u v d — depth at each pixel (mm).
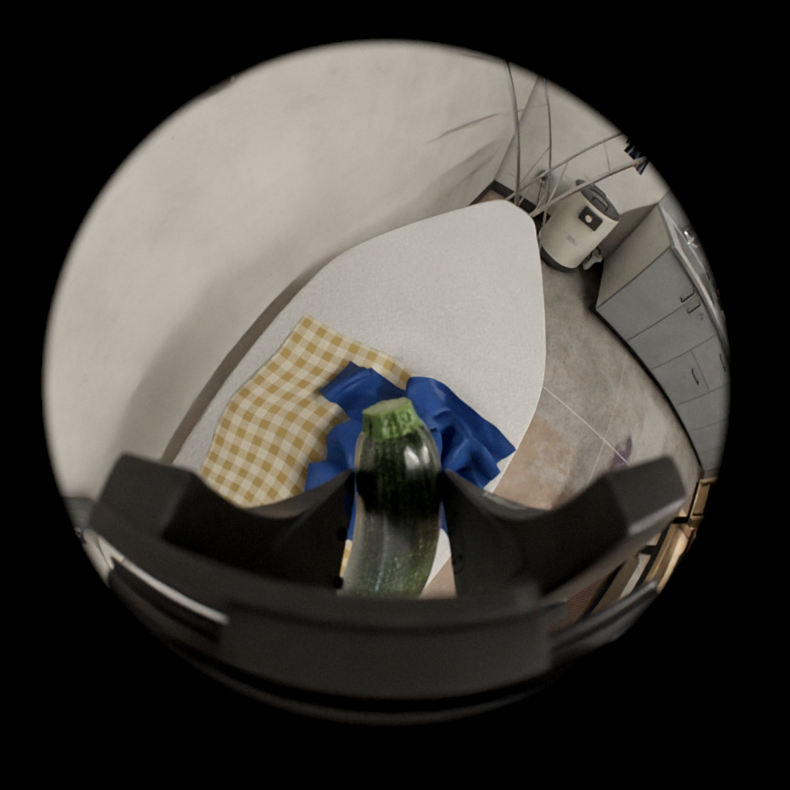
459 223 453
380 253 421
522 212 483
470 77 388
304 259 547
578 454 1266
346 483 118
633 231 1121
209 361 465
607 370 1406
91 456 239
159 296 278
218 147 197
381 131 414
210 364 473
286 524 59
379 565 123
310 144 318
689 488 1254
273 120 225
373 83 270
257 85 146
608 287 1310
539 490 1209
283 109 218
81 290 142
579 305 1499
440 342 391
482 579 67
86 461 227
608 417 1332
